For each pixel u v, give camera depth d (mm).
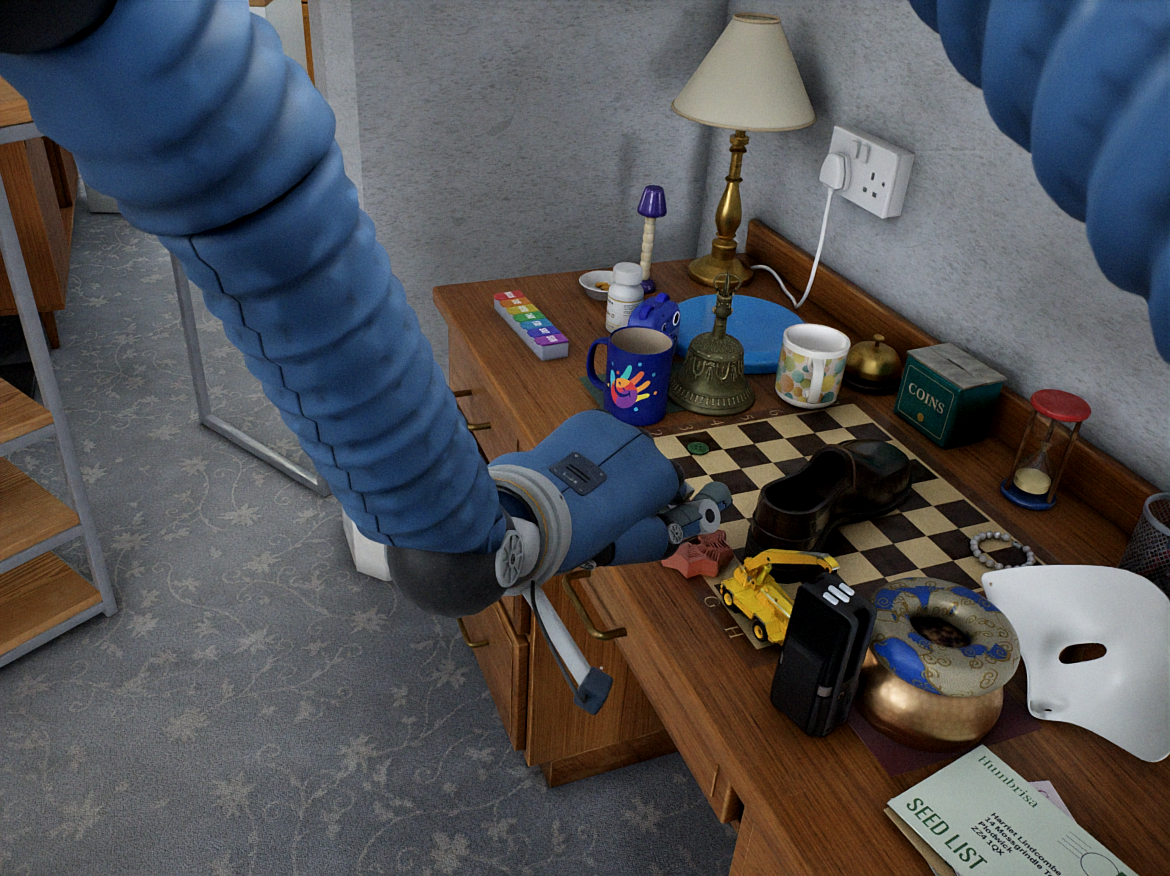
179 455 2442
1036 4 204
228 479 2366
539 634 1451
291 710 1777
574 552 691
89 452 2436
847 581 996
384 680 1847
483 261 1796
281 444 2505
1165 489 1054
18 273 1561
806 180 1573
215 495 2310
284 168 365
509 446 1337
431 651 1916
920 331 1361
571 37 1638
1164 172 180
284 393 456
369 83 1561
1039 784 782
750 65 1409
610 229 1856
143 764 1664
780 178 1640
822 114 1507
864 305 1453
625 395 1209
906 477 1117
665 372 1203
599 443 764
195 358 2459
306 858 1530
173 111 326
